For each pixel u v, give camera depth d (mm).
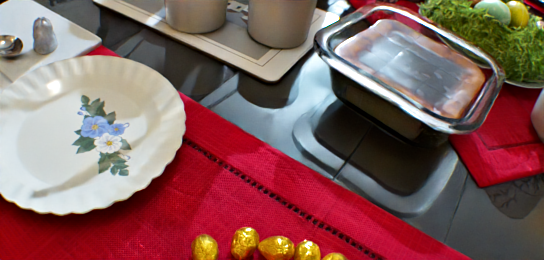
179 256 281
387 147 407
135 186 298
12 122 336
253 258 289
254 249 284
